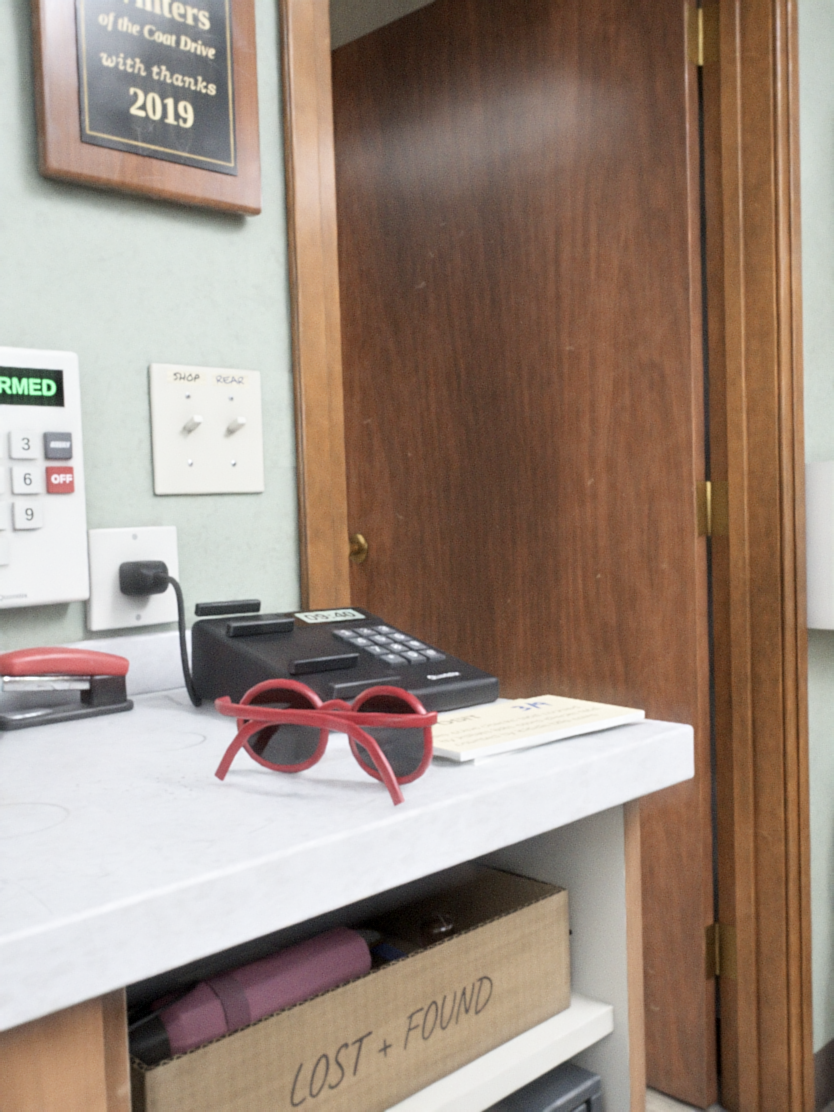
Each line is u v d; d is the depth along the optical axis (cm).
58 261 88.6
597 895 76.6
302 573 105.8
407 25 218.5
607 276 188.5
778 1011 178.1
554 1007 74.3
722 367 178.6
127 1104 48.4
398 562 229.5
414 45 217.5
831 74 183.9
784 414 172.0
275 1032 57.8
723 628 181.2
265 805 56.9
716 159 177.2
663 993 189.0
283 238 104.4
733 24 172.5
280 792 59.4
